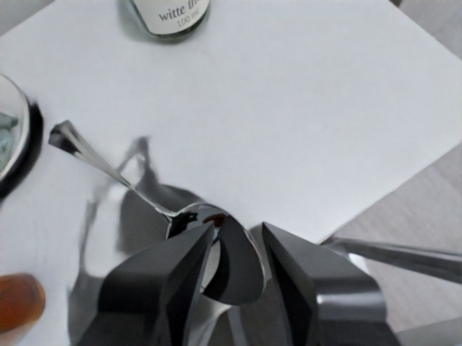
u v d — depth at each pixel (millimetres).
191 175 164
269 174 157
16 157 157
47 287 158
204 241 118
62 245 164
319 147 157
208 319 142
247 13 189
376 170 149
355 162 152
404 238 854
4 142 171
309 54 173
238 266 131
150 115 178
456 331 184
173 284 76
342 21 176
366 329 61
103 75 192
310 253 87
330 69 169
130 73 189
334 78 167
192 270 113
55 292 157
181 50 188
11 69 206
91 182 172
